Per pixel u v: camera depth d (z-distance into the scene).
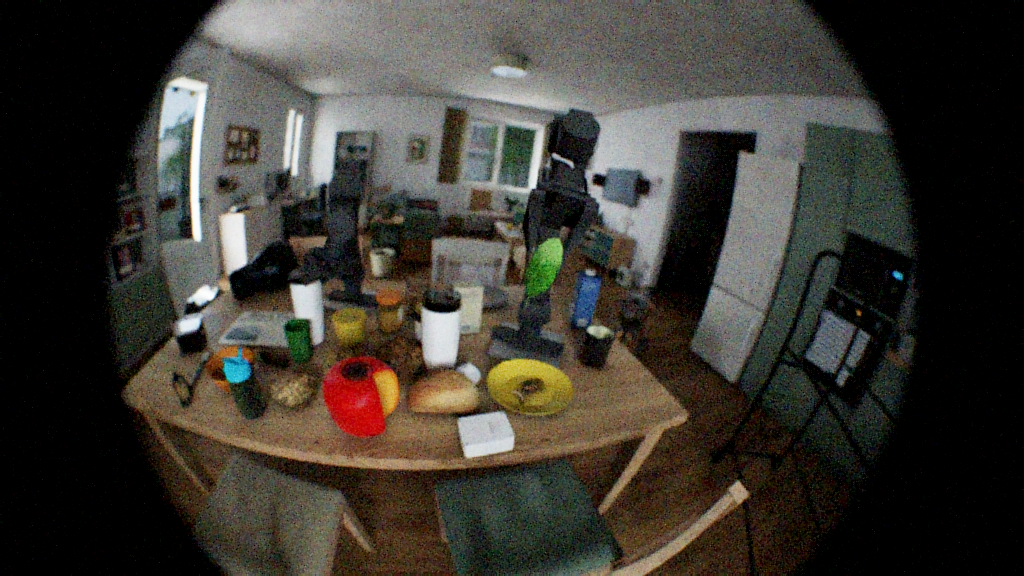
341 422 0.419
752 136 3.203
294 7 1.207
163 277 1.296
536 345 0.826
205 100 1.005
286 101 3.278
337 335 0.705
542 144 5.942
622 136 4.427
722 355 2.049
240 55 1.637
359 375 0.455
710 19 1.167
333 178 0.540
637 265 4.197
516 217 4.729
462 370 0.650
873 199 0.760
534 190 0.390
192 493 0.485
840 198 1.020
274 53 1.945
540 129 5.925
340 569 0.570
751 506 0.878
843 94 0.948
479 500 0.644
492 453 0.489
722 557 0.660
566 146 0.401
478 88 4.406
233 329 0.615
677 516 0.935
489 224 6.321
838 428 0.907
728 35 1.249
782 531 0.658
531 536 0.553
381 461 0.427
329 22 1.664
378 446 0.451
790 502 0.804
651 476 1.186
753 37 1.102
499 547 0.516
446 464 0.463
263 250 0.818
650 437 0.661
